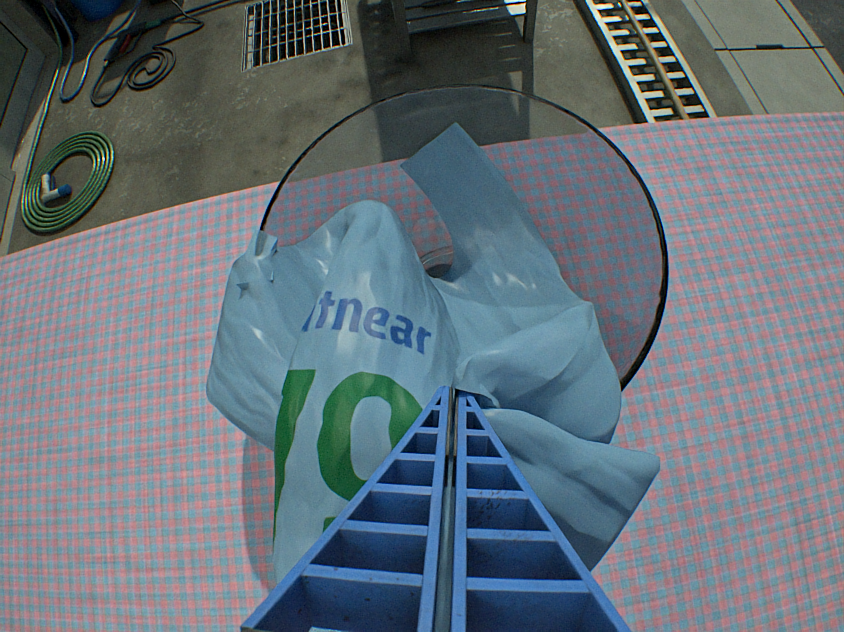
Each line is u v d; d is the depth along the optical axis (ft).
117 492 1.159
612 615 0.293
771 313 1.125
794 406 1.051
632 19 4.377
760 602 0.929
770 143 1.275
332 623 0.351
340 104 4.665
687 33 4.581
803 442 1.022
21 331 1.345
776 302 1.132
